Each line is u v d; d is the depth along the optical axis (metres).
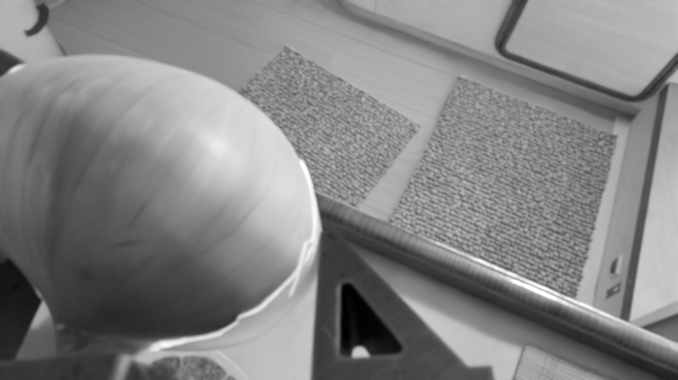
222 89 0.114
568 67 1.571
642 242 1.240
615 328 0.378
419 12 1.654
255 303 0.108
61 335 0.113
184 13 1.779
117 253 0.092
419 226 1.435
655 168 1.343
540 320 0.394
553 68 1.594
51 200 0.091
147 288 0.097
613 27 1.410
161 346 0.121
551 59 1.573
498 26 1.575
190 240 0.094
